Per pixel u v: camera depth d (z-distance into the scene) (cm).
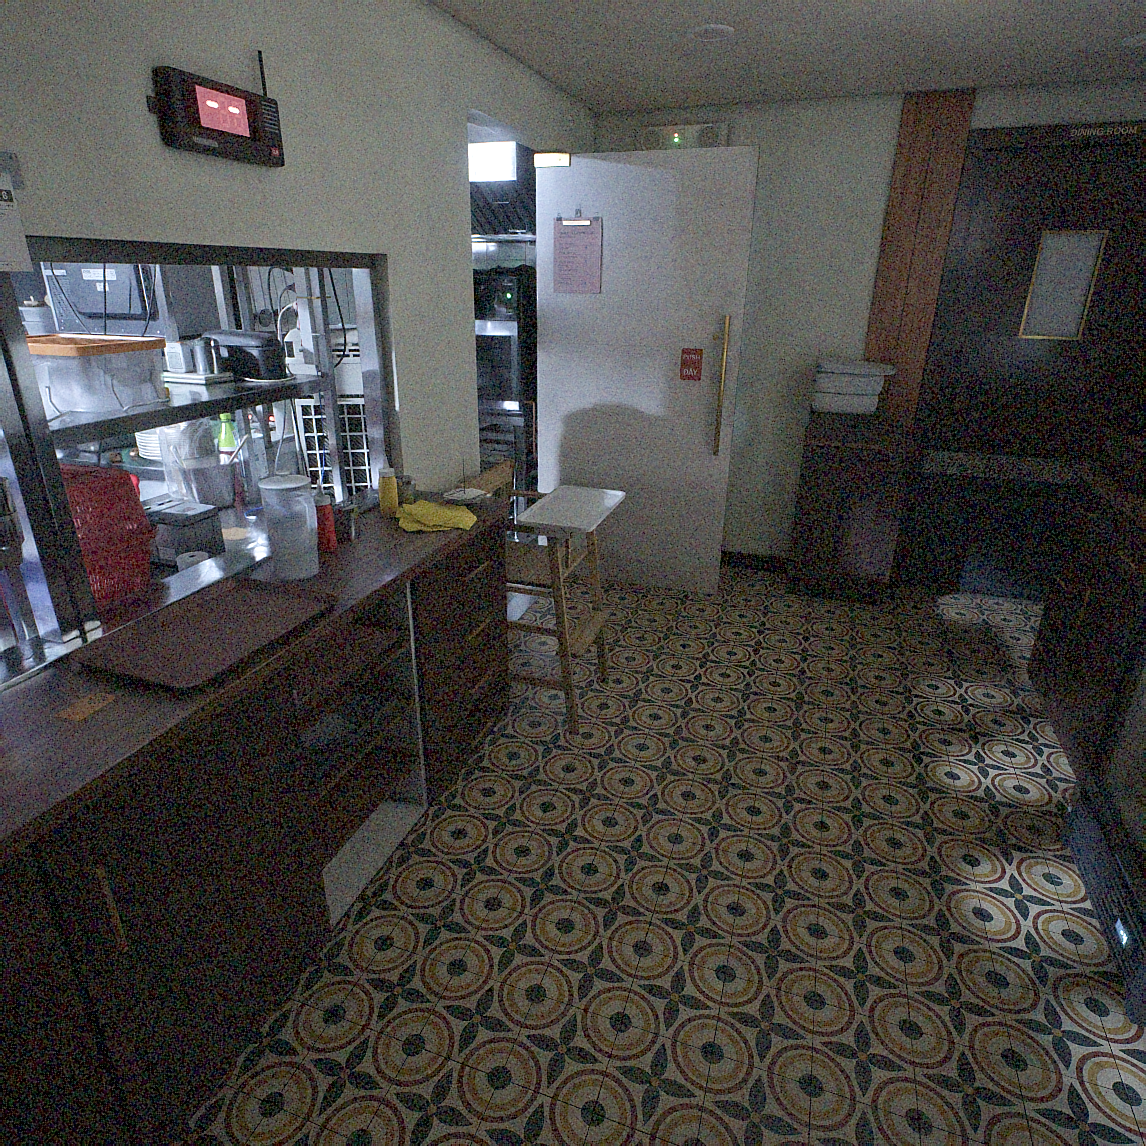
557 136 313.6
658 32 236.8
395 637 184.9
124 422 156.4
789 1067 151.0
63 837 100.3
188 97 136.9
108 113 126.7
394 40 199.0
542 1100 144.6
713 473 349.8
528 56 263.9
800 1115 142.3
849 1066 151.2
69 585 136.6
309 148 173.9
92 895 105.9
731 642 326.5
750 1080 148.4
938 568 379.4
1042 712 275.6
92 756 106.4
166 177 139.0
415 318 227.4
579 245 332.1
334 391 221.5
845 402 332.5
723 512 355.0
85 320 264.3
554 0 210.0
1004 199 316.2
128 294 248.5
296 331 244.0
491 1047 154.4
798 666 306.8
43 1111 103.1
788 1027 159.0
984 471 355.2
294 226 172.7
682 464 353.4
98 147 125.9
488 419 385.1
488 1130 139.4
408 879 197.1
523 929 182.3
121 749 108.0
